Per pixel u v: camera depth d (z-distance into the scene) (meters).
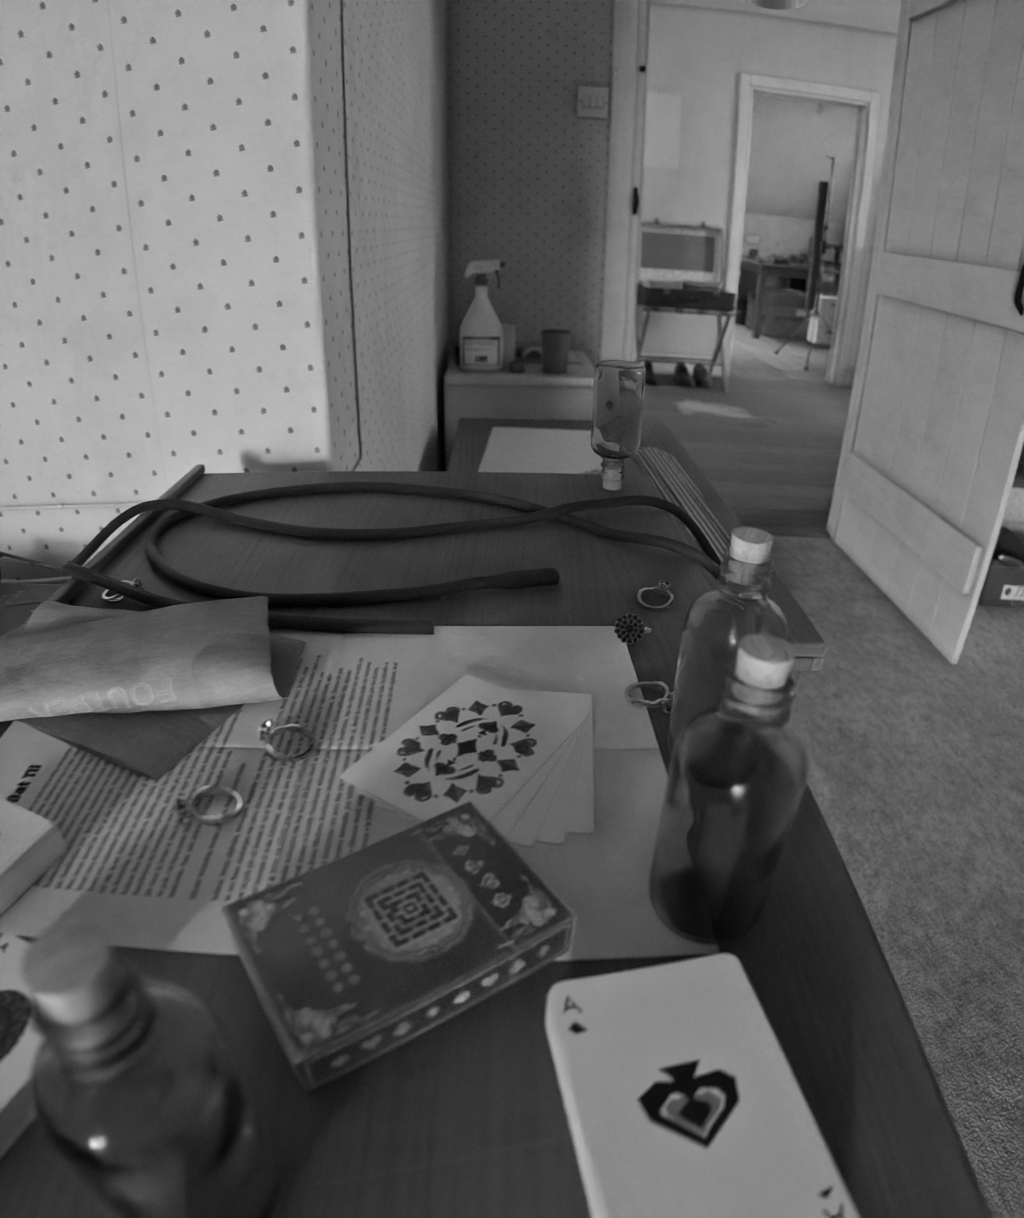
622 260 2.011
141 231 0.592
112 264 0.605
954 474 1.723
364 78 0.745
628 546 0.503
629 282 2.054
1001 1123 0.787
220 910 0.238
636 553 0.494
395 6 0.916
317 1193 0.160
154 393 0.666
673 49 3.954
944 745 1.489
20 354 0.643
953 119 1.535
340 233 0.686
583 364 1.926
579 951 0.227
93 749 0.304
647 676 0.366
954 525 1.728
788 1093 0.167
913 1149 0.164
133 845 0.261
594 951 0.227
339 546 0.499
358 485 0.589
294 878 0.227
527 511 0.552
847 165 6.948
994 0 1.325
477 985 0.205
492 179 1.920
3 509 0.721
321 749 0.314
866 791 1.372
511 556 0.487
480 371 1.811
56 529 0.736
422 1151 0.171
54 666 0.326
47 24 0.500
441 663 0.373
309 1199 0.159
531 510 0.549
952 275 1.615
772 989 0.213
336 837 0.269
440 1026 0.204
